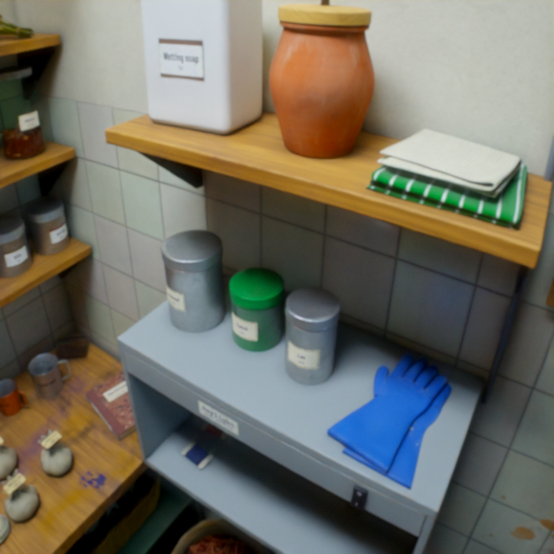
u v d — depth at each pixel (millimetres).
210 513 1711
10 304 1433
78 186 1332
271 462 1104
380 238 865
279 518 983
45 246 1334
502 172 558
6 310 1425
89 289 1527
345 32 591
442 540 1091
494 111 669
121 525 1367
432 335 884
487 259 766
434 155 608
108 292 1463
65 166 1296
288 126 663
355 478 700
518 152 672
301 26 588
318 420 774
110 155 1195
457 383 842
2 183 1088
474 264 783
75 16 1068
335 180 613
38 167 1167
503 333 779
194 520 1697
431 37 676
